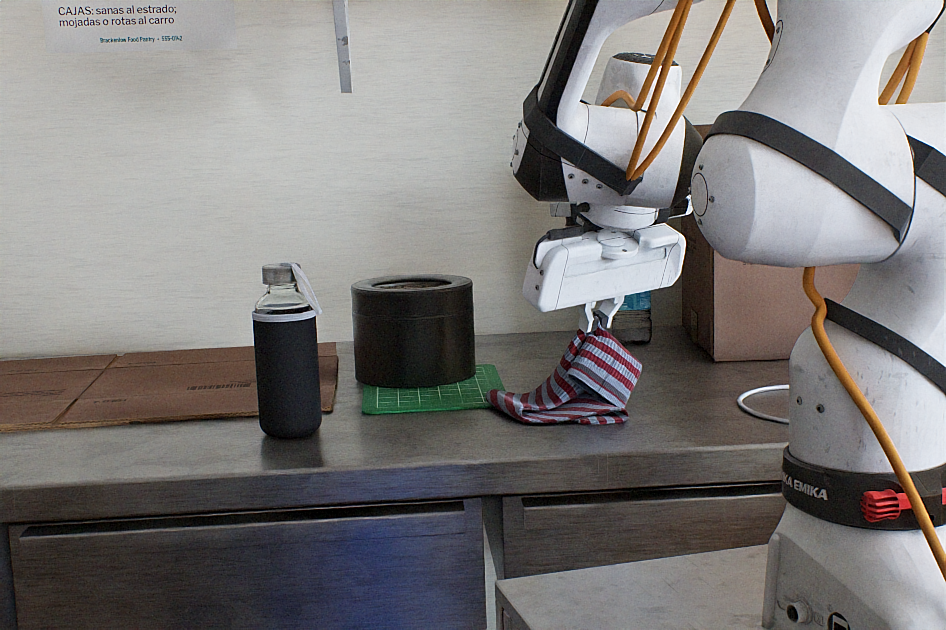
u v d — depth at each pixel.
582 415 1.382
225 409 1.478
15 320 1.932
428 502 1.292
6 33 1.863
